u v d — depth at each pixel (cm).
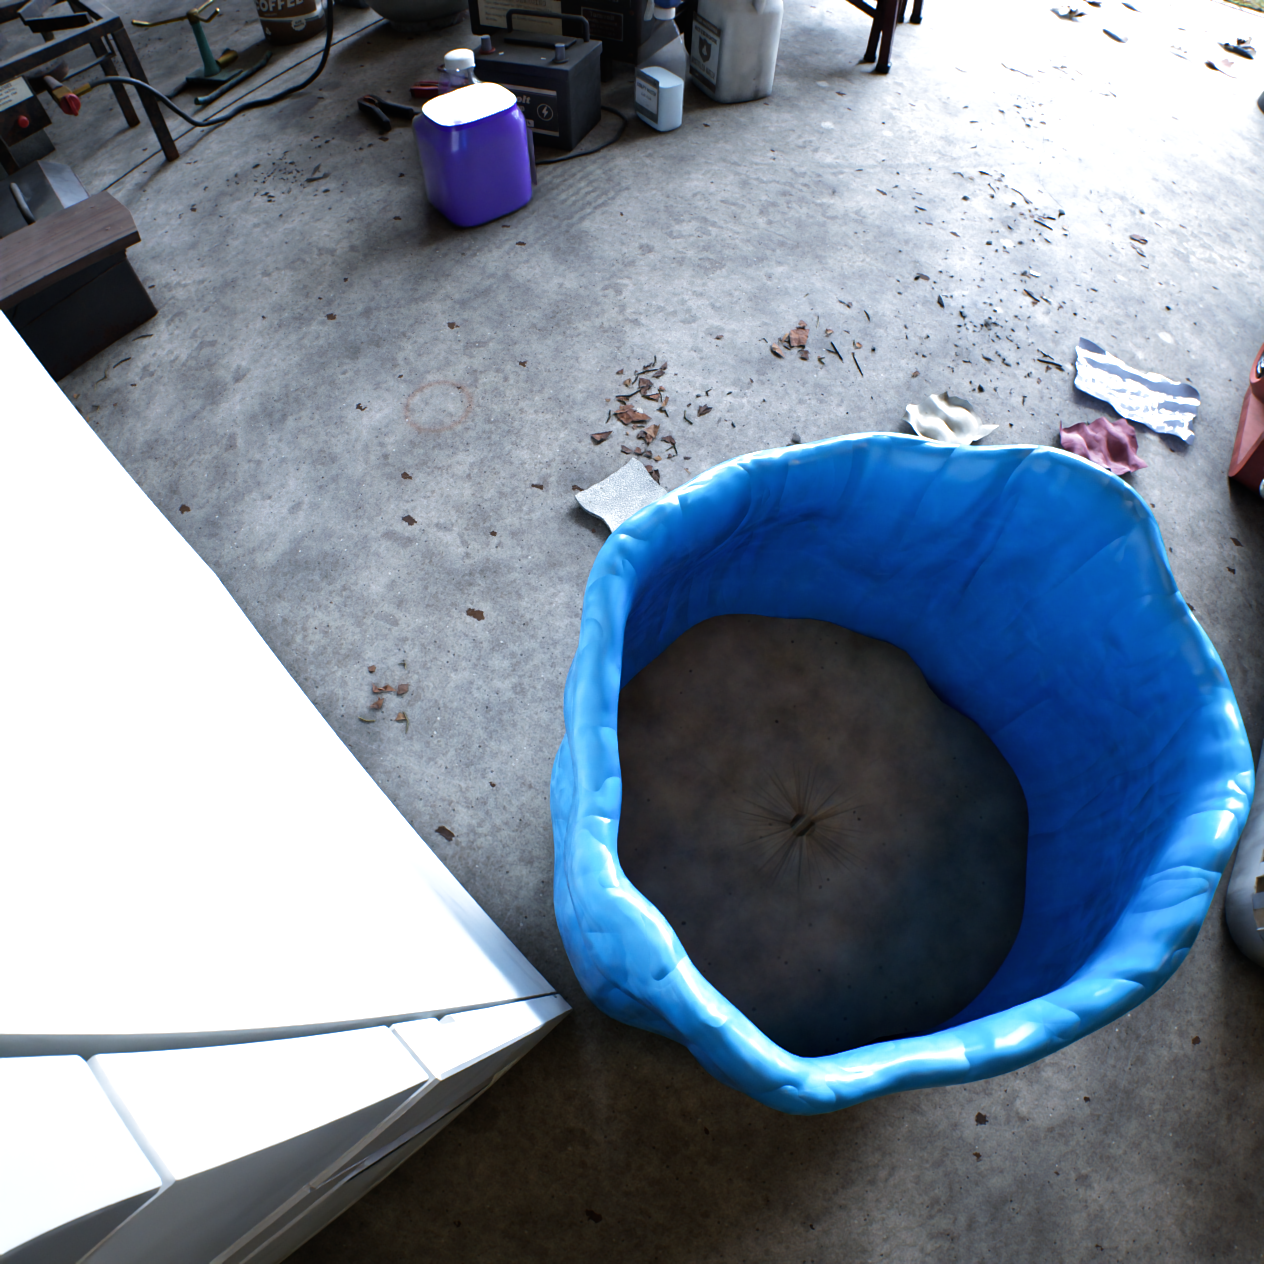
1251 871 64.3
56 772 11.5
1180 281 110.8
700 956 58.9
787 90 131.4
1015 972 56.2
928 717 67.8
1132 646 44.1
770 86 127.6
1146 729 46.2
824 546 61.4
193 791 18.5
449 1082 21.0
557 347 98.1
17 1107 5.4
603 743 45.2
